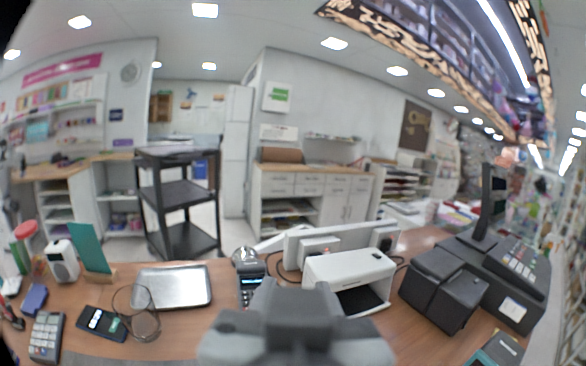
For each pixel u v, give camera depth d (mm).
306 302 75
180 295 377
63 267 213
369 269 424
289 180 2189
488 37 3222
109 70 1176
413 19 2682
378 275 430
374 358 64
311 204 2726
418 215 1350
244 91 2245
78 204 999
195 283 428
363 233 660
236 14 1234
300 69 2312
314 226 2667
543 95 1261
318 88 2514
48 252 177
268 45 1986
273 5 1135
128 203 1773
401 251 756
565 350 633
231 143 2390
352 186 2635
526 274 390
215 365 53
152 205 1213
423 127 3730
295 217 2754
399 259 699
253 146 2379
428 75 2153
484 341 340
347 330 83
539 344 926
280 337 61
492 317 415
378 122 3161
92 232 271
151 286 366
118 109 1410
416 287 459
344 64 2451
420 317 437
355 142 2882
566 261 2139
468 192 5815
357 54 2026
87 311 202
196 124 4034
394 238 698
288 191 2226
